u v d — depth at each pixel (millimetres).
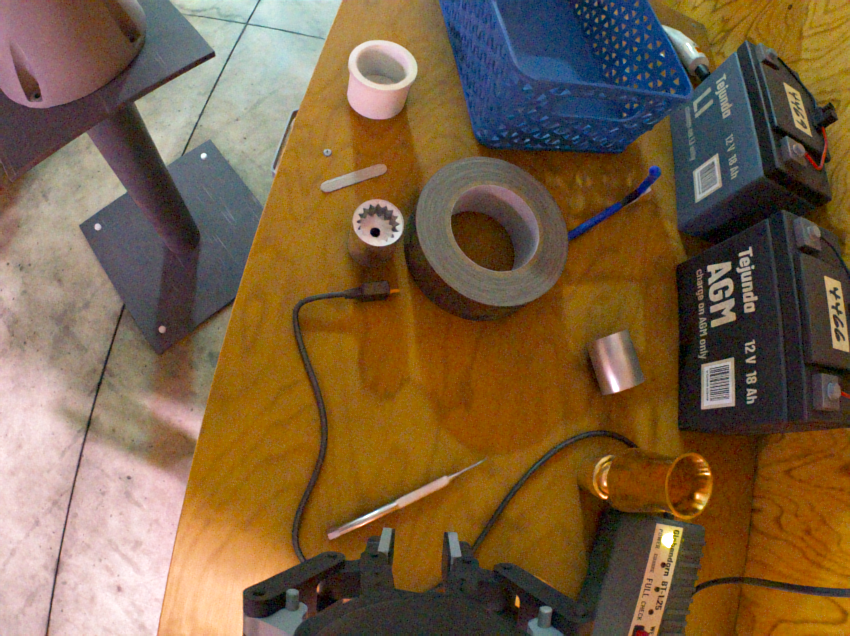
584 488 361
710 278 392
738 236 362
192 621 290
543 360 396
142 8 598
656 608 294
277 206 399
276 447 341
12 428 1052
